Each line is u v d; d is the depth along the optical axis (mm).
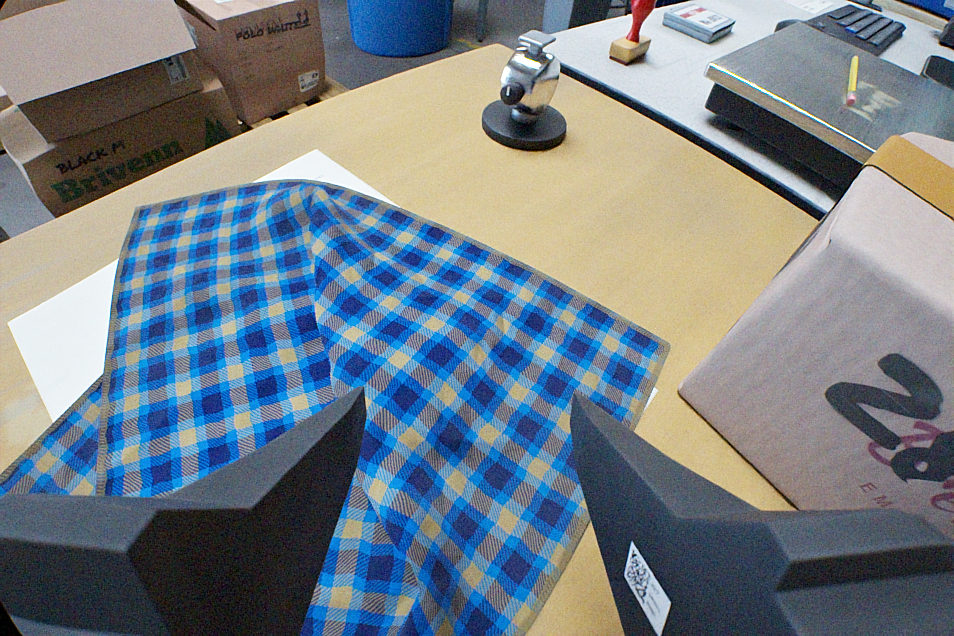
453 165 310
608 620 153
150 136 1129
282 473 76
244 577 63
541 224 281
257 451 82
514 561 163
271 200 257
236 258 238
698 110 411
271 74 1563
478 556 162
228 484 71
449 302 225
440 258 254
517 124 335
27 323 198
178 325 206
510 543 167
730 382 186
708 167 348
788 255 293
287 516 77
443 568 148
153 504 51
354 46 2434
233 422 181
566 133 352
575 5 2060
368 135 324
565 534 171
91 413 175
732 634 54
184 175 280
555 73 315
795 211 328
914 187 142
